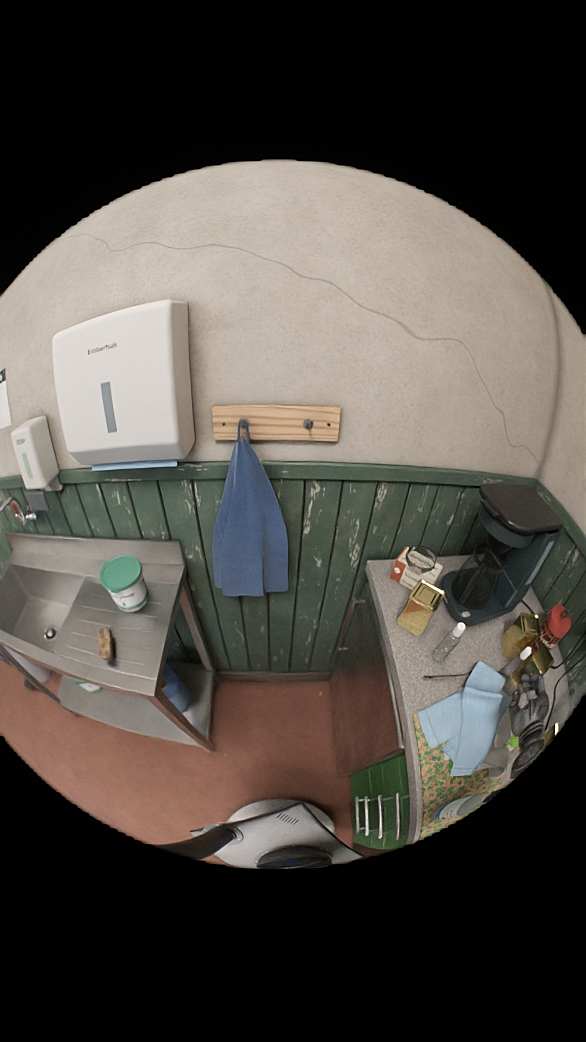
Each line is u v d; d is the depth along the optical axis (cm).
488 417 64.4
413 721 48.5
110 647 62.0
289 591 100.8
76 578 85.8
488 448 69.8
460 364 57.0
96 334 41.4
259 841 29.9
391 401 64.1
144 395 50.0
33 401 58.5
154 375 47.9
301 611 107.6
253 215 37.2
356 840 49.9
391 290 48.2
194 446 70.5
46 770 58.5
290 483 77.0
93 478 72.8
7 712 80.9
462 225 28.7
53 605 93.7
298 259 45.0
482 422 65.4
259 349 57.6
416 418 66.3
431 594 65.3
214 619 110.5
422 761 39.3
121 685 56.7
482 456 71.4
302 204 34.9
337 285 48.6
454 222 29.1
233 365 59.6
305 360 59.1
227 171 23.6
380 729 62.2
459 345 54.1
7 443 64.5
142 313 40.5
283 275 47.5
